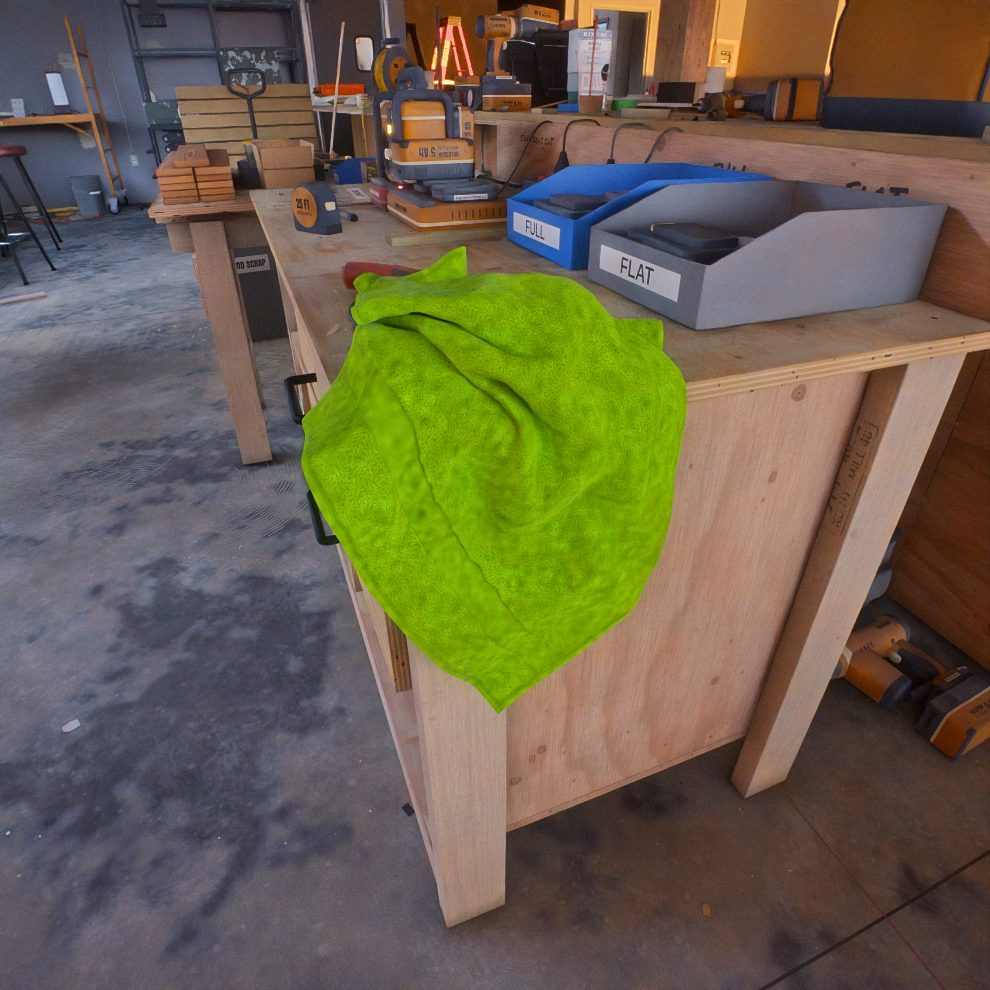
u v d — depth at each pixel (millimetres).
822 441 674
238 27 6600
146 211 6533
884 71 880
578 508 469
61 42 6108
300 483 1857
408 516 436
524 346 399
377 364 409
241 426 1898
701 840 960
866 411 661
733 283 554
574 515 471
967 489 1194
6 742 1101
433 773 652
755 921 860
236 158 4862
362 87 4992
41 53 6091
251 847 951
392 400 395
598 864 931
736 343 544
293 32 6715
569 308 398
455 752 647
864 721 1142
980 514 1180
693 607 742
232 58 6117
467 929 856
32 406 2337
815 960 816
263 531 1654
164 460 1978
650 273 609
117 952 823
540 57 2209
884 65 876
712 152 912
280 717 1157
